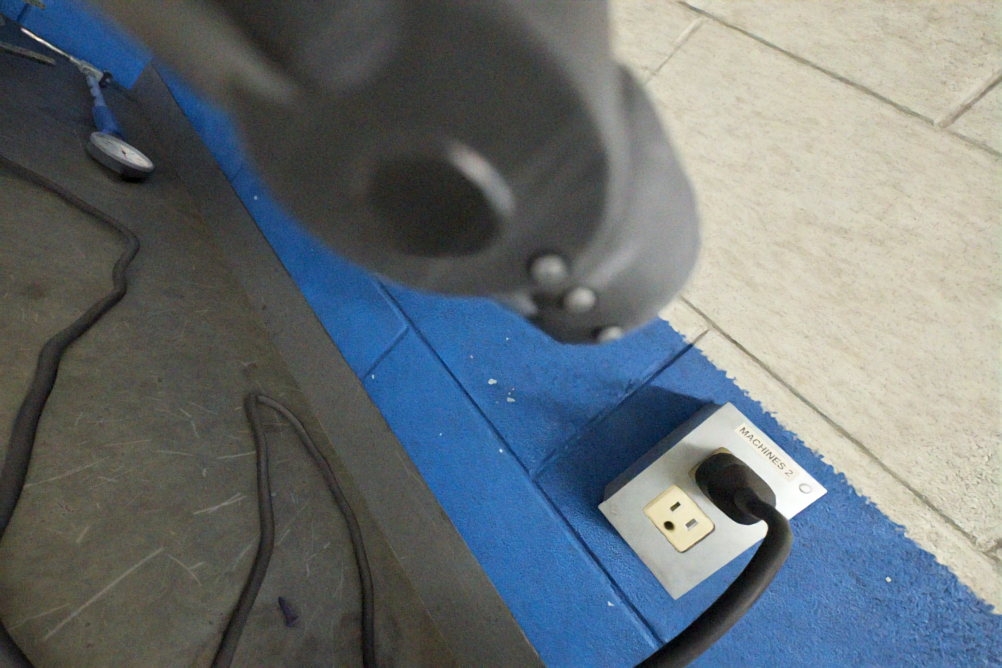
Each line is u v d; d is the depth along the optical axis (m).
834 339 0.240
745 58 0.285
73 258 0.303
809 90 0.266
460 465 0.324
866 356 0.233
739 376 0.257
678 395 0.269
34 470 0.191
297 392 0.388
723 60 0.291
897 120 0.244
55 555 0.174
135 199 0.424
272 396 0.356
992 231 0.220
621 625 0.262
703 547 0.210
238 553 0.233
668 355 0.275
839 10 0.266
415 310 0.365
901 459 0.221
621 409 0.282
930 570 0.210
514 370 0.318
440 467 0.331
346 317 0.397
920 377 0.223
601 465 0.282
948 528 0.210
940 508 0.212
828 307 0.244
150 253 0.376
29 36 0.518
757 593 0.125
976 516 0.206
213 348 0.345
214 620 0.200
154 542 0.206
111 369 0.259
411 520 0.326
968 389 0.214
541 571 0.287
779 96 0.272
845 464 0.230
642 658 0.255
